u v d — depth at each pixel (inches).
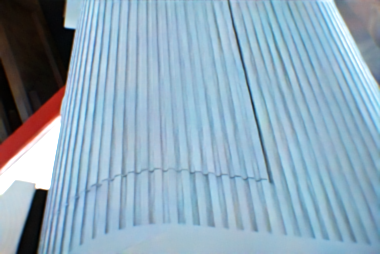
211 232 2.80
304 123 3.60
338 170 3.34
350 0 32.37
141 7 4.47
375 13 30.80
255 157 3.29
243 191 3.05
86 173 3.23
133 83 3.71
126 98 3.63
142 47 4.02
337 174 3.28
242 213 2.93
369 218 3.08
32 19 50.71
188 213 2.86
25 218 3.74
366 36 31.59
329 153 3.41
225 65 3.97
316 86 3.95
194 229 2.80
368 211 3.11
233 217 2.90
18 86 43.13
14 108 45.09
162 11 4.40
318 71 4.10
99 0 4.85
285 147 3.41
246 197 3.04
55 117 36.25
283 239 2.84
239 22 4.46
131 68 3.84
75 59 4.47
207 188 3.04
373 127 3.74
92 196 3.06
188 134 3.36
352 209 3.11
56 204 3.26
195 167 3.13
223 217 2.91
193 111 3.50
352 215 3.05
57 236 3.06
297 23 4.61
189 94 3.63
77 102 3.88
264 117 3.60
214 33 4.27
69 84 4.28
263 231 2.86
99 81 3.91
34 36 49.23
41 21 50.90
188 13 4.45
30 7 50.97
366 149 3.52
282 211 2.98
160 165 3.11
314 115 3.68
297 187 3.17
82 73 4.13
